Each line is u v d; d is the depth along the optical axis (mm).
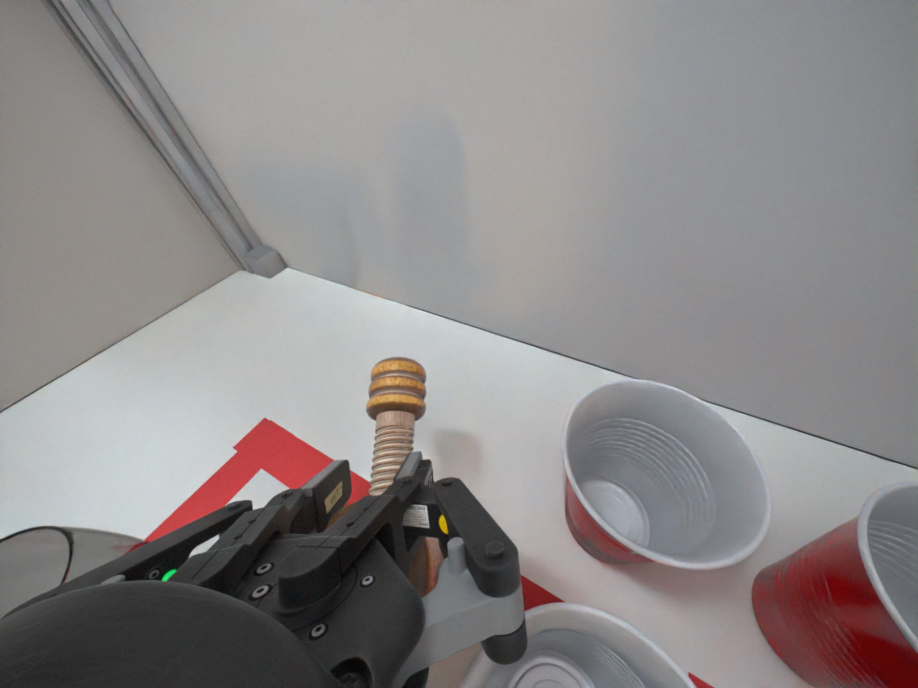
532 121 215
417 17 206
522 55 193
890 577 176
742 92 161
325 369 371
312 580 73
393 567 85
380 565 85
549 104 204
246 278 520
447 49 210
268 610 73
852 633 134
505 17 185
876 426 246
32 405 367
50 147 340
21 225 339
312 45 252
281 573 73
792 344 234
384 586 77
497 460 283
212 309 468
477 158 251
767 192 183
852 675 142
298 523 130
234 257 515
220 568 77
